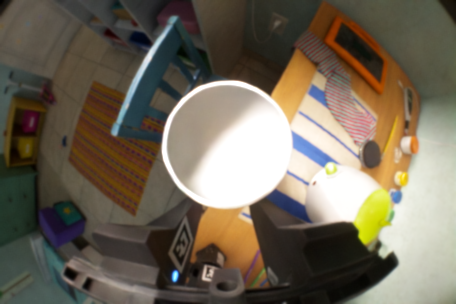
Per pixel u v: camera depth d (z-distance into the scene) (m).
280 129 0.103
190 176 0.108
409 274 0.149
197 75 0.482
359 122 0.283
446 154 0.159
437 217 0.145
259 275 0.323
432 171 0.208
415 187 0.263
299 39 0.288
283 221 0.073
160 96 0.913
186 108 0.104
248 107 0.114
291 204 0.312
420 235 0.180
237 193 0.107
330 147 0.300
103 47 0.886
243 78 0.894
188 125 0.114
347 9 0.253
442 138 0.180
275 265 0.069
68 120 0.940
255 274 0.329
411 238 0.207
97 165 0.956
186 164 0.112
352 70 0.286
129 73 0.904
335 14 0.271
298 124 0.300
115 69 0.902
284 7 0.395
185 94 0.486
